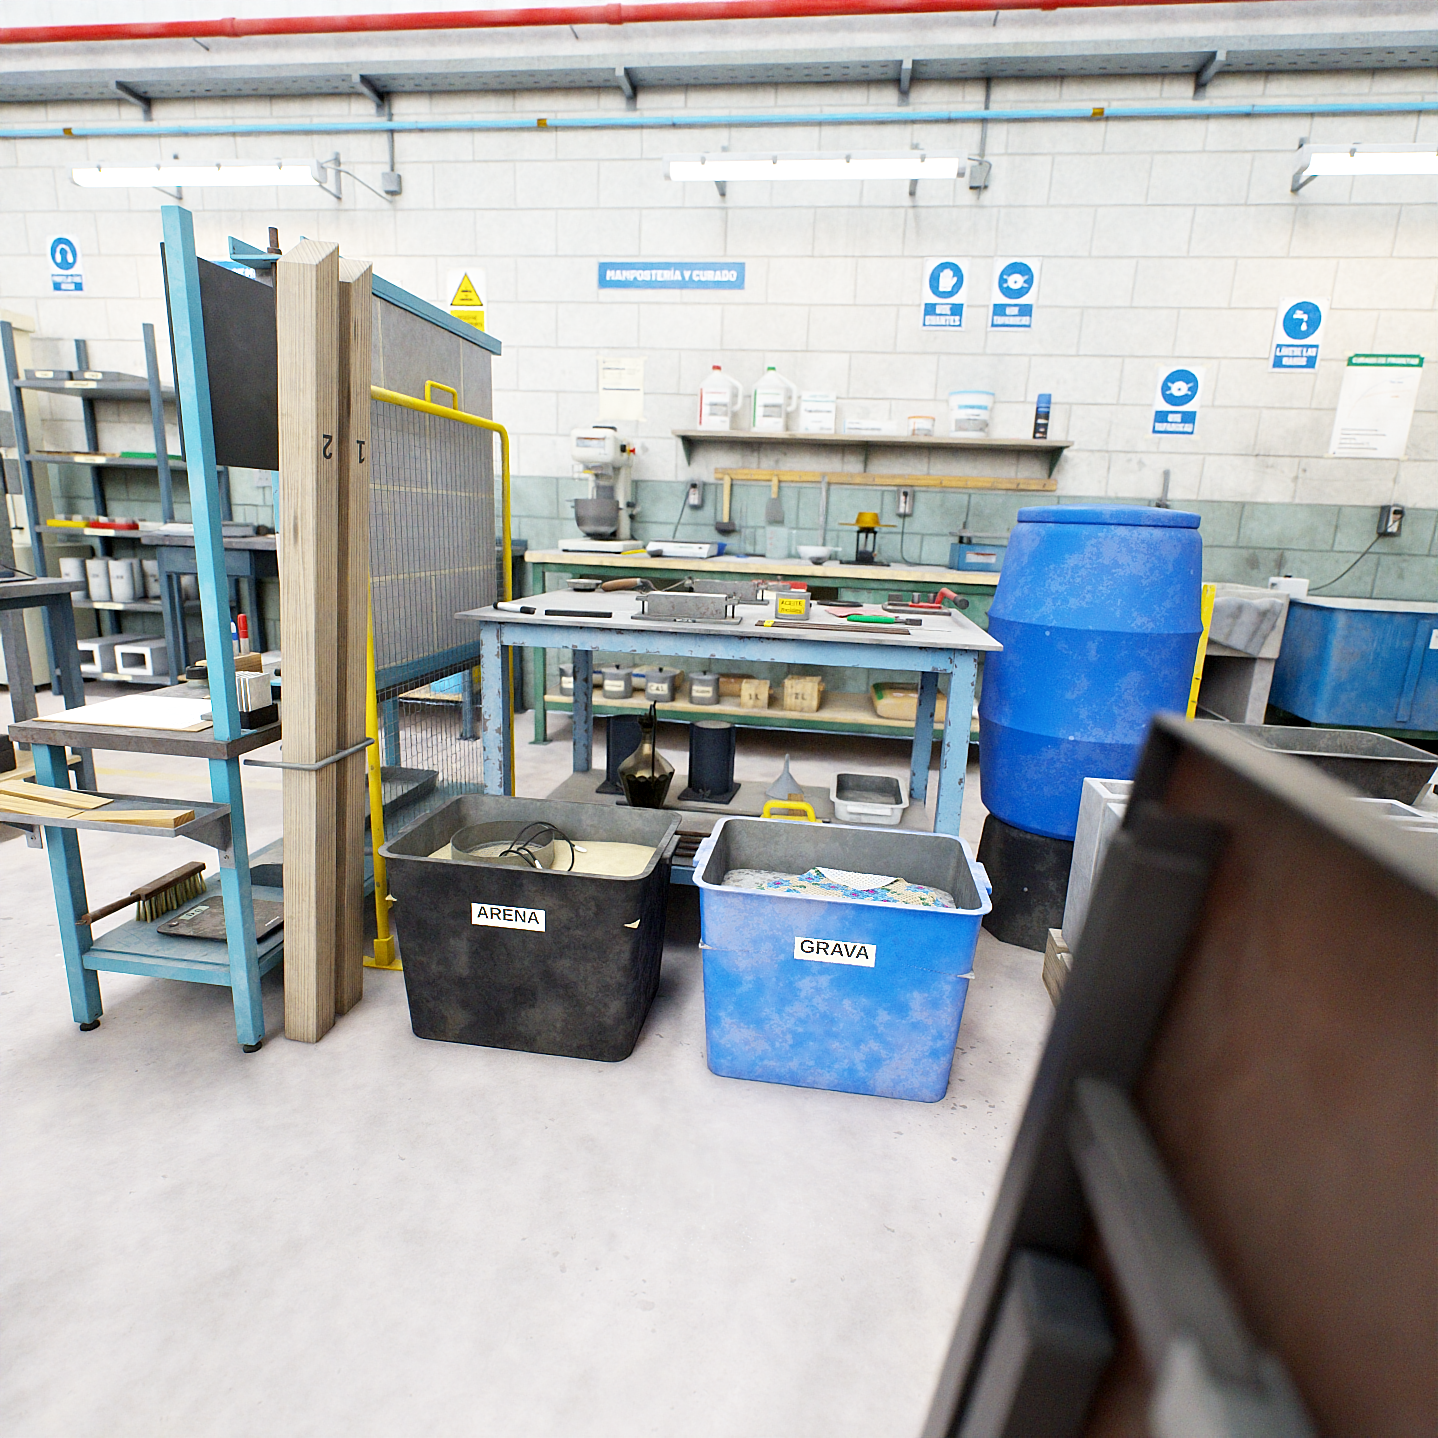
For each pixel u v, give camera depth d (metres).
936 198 3.709
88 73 3.913
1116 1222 0.300
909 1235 1.262
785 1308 1.136
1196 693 2.348
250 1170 1.332
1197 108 3.460
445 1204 1.283
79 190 4.230
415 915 1.595
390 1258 1.187
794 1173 1.373
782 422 3.834
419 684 2.011
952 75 3.554
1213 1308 0.256
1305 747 2.137
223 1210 1.255
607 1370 1.044
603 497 3.933
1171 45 3.312
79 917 1.613
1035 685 2.001
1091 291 3.705
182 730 1.506
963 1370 0.407
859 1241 1.248
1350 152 3.084
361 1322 1.092
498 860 1.630
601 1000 1.590
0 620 2.839
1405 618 3.185
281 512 1.416
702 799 2.428
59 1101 1.466
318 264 1.326
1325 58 3.316
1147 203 3.603
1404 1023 0.228
